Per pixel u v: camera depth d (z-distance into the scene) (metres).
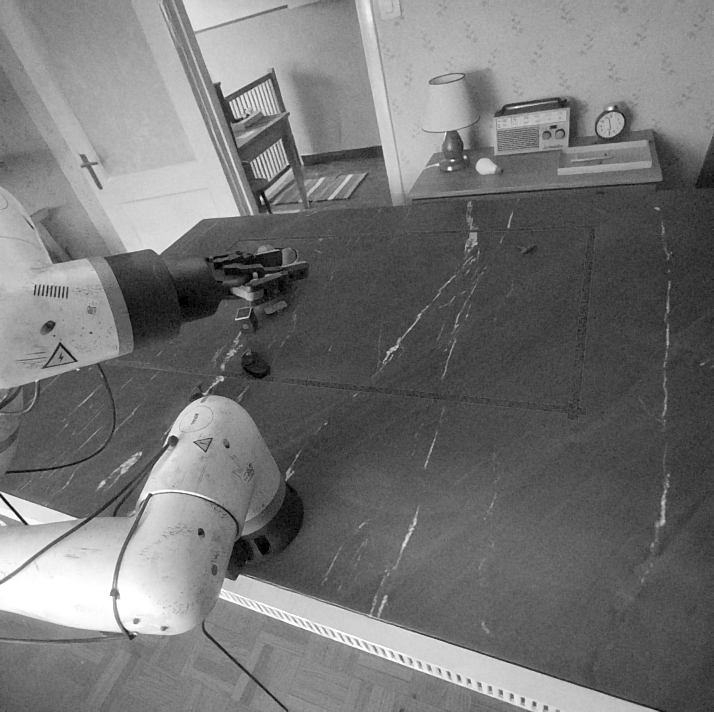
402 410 0.923
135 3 2.027
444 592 0.648
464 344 1.026
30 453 1.094
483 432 0.838
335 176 4.524
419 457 0.830
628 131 1.759
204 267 0.521
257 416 1.007
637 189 1.478
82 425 1.128
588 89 1.719
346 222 1.656
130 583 0.499
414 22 1.774
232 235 1.814
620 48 1.609
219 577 0.544
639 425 0.773
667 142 1.738
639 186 1.470
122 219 2.804
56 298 0.426
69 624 0.525
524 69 1.749
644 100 1.680
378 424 0.910
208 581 0.523
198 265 0.519
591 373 0.881
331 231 1.628
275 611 0.701
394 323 1.143
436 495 0.765
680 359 0.856
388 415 0.922
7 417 0.664
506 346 0.991
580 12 1.585
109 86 2.310
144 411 1.112
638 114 1.714
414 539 0.717
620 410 0.804
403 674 1.299
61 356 0.438
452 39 1.767
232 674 1.401
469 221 1.449
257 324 1.280
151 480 0.594
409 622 0.629
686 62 1.571
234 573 0.710
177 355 1.262
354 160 4.796
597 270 1.114
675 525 0.641
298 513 0.779
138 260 0.481
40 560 0.526
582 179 1.530
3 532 0.575
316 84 4.513
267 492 0.703
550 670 0.552
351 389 1.002
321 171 4.774
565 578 0.625
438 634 0.610
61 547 0.530
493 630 0.598
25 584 0.522
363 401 0.967
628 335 0.932
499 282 1.170
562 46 1.663
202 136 2.357
